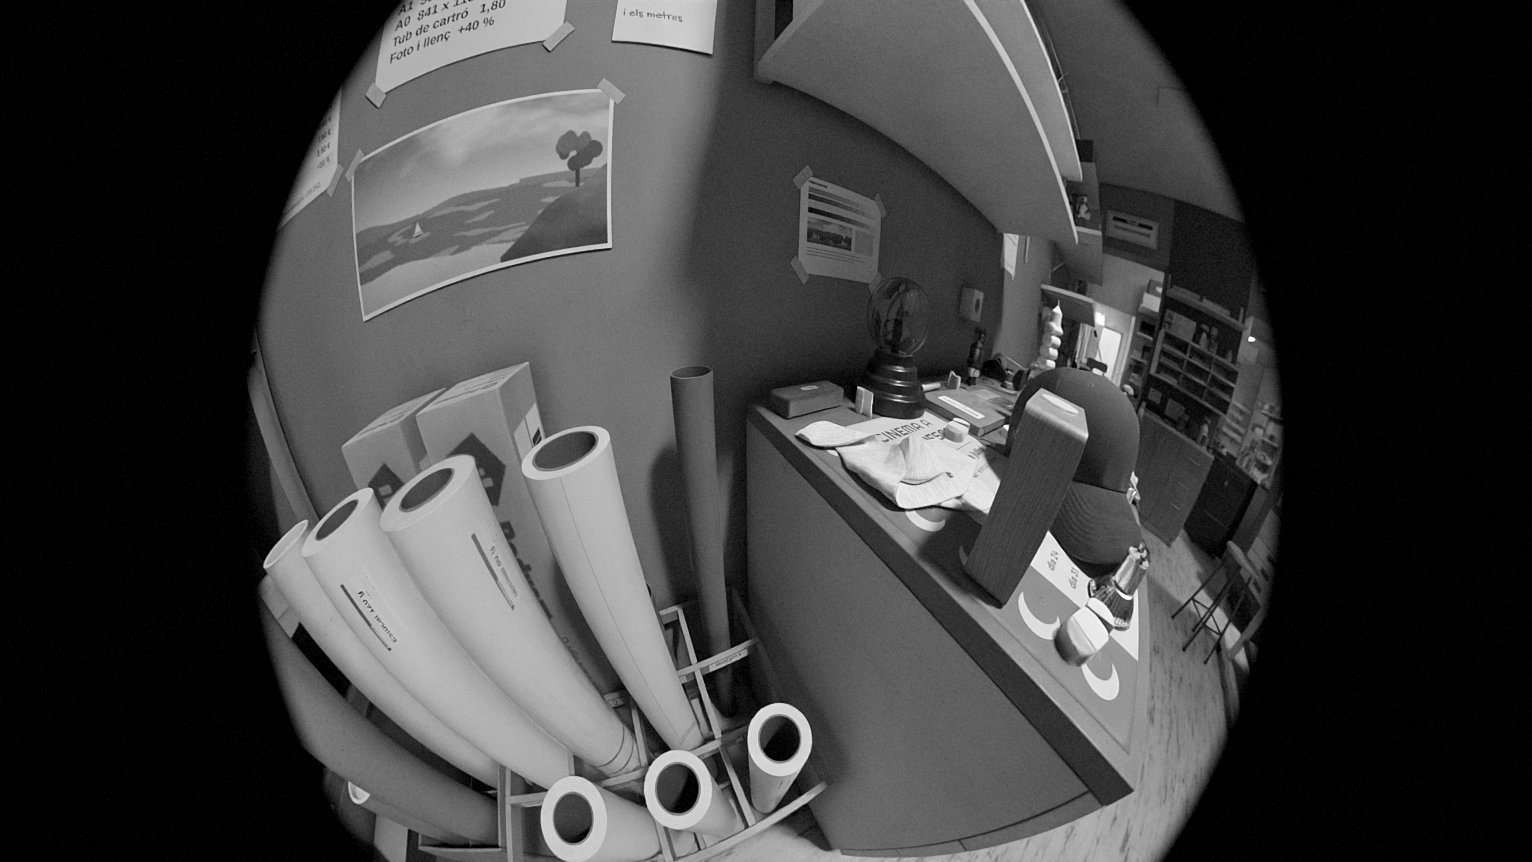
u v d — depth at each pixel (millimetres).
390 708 120
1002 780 118
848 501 277
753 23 230
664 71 229
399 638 108
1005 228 618
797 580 413
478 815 168
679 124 274
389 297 154
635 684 268
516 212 225
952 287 660
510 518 241
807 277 458
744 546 638
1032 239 835
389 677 133
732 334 441
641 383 401
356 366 142
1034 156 250
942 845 162
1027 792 95
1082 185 727
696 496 387
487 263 228
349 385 139
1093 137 789
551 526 167
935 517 246
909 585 214
